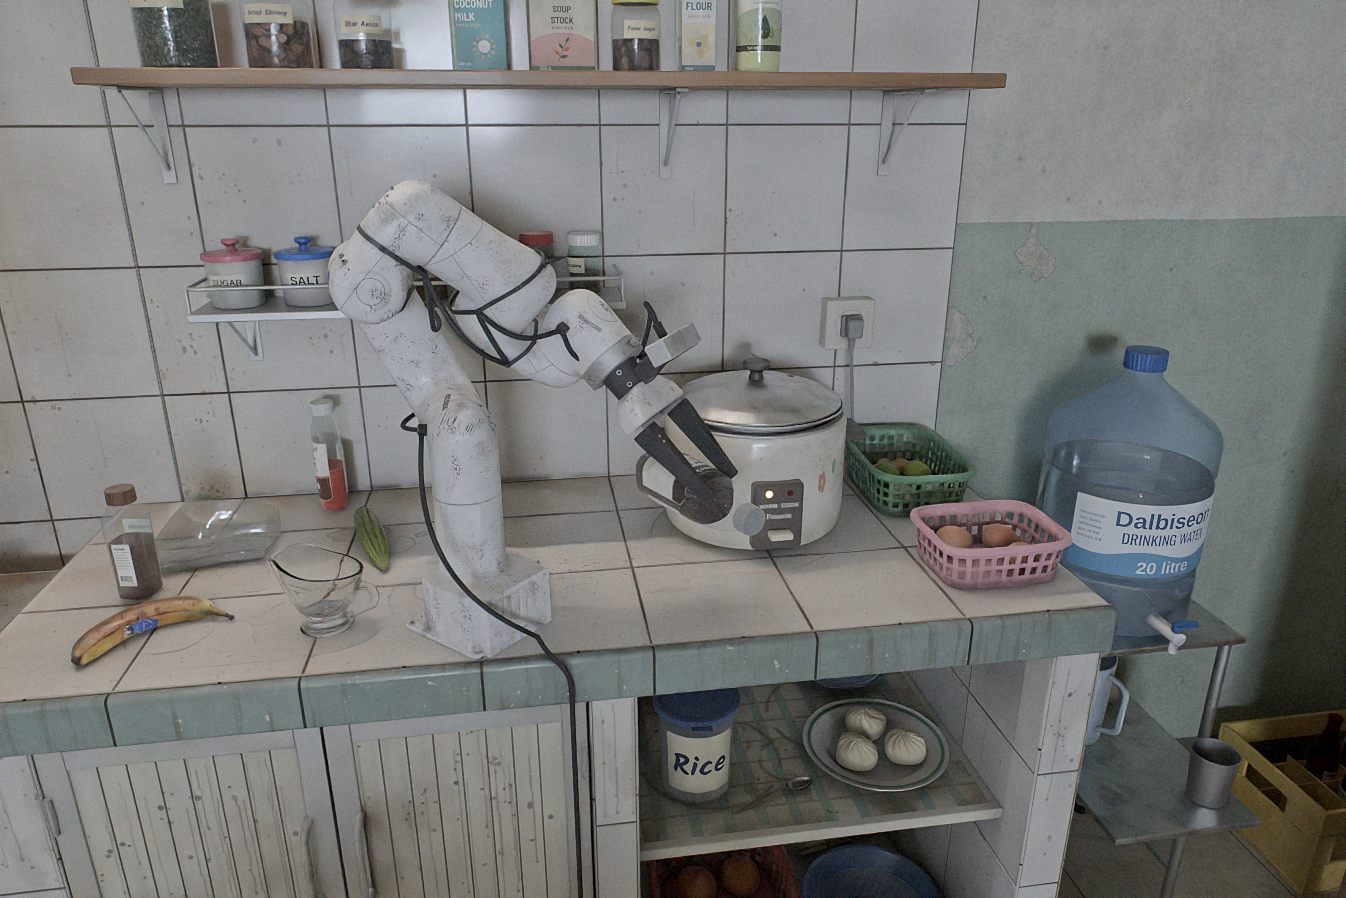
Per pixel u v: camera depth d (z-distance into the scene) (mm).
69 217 1352
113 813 1074
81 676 1048
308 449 1524
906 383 1656
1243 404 1794
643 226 1488
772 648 1118
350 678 1045
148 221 1371
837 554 1336
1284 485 1875
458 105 1385
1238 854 1885
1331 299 1746
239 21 1303
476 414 1055
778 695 1636
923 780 1401
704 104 1440
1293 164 1641
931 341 1636
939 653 1160
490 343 1049
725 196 1494
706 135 1456
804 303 1575
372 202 1411
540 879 1206
